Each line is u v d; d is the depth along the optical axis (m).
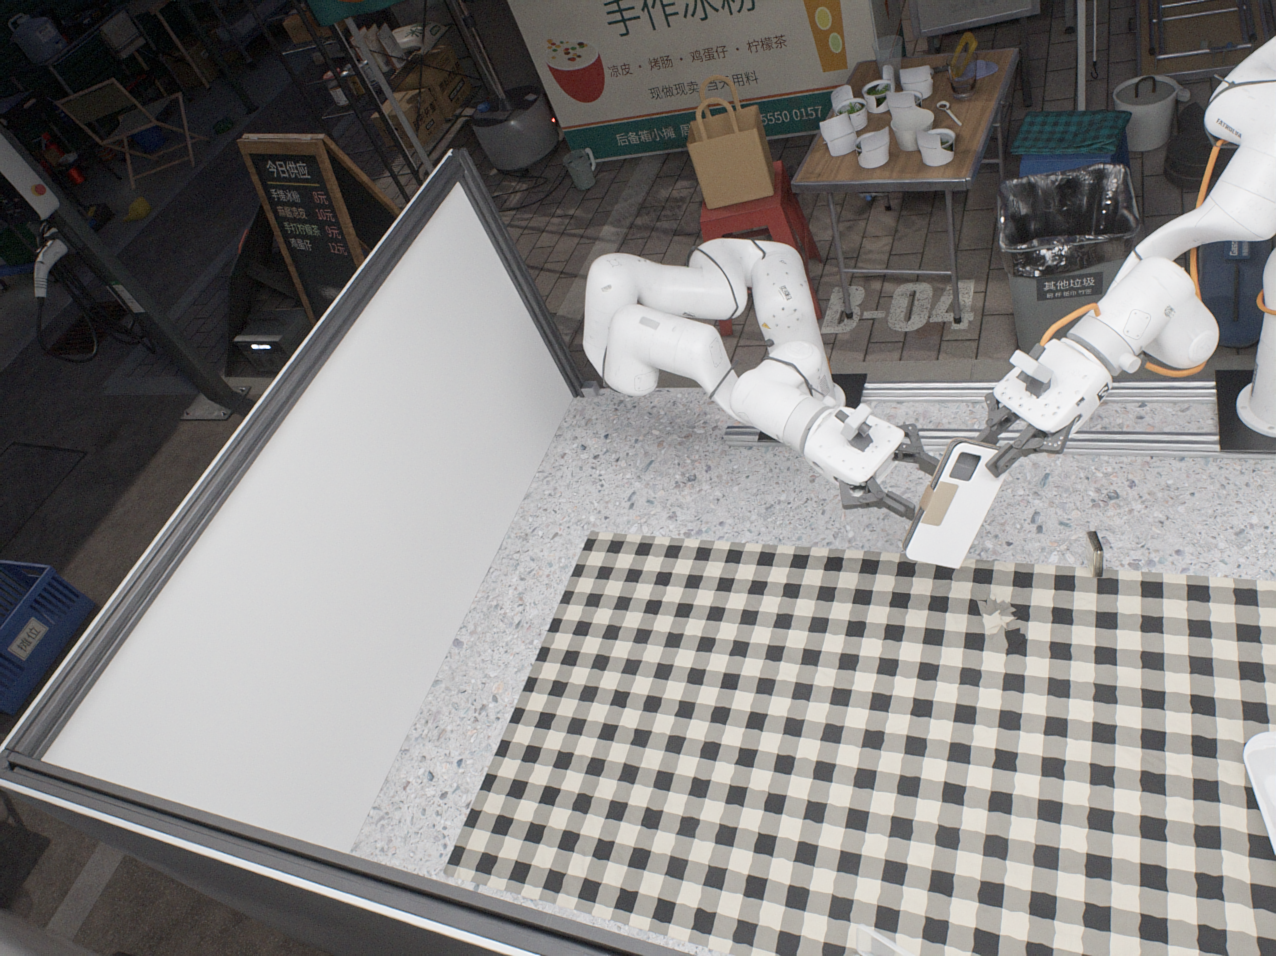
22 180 3.180
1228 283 2.542
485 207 1.720
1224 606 1.296
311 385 1.395
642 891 1.301
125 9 6.848
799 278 1.556
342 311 1.407
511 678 1.623
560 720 1.533
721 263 1.560
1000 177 3.109
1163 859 1.117
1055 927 1.108
